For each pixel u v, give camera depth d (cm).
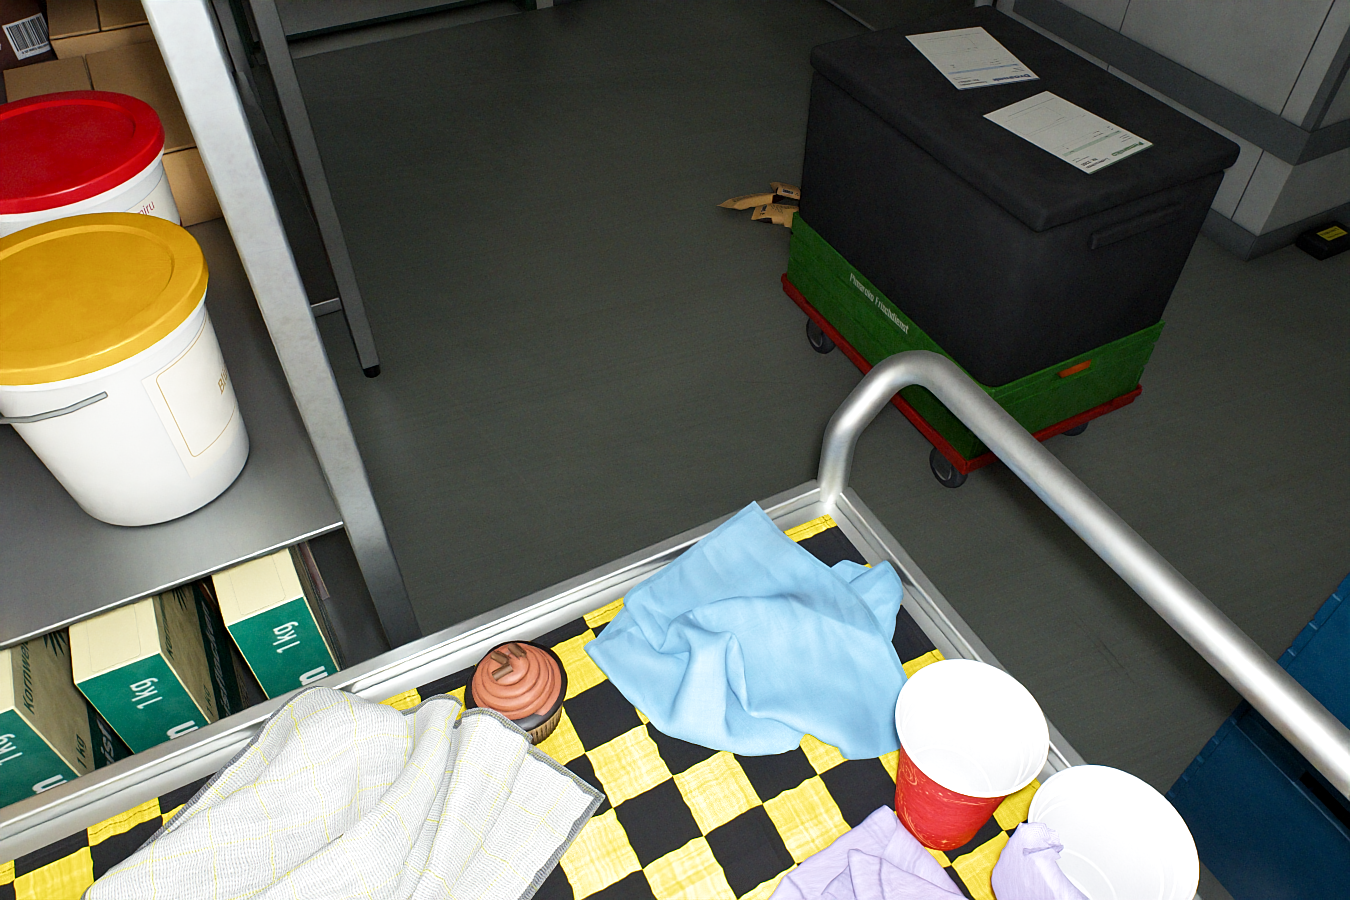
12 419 57.1
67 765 74.3
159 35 41.8
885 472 192.4
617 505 186.5
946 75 165.0
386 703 65.4
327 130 284.6
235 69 265.4
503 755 59.0
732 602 68.3
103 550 66.8
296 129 169.4
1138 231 147.9
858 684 65.1
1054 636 166.5
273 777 58.3
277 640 76.4
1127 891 52.8
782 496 76.6
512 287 233.3
